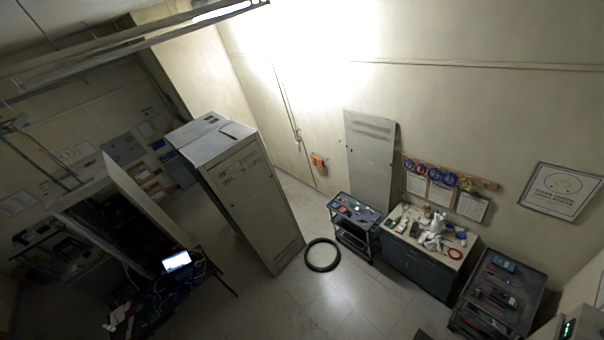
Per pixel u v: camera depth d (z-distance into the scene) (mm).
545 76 1300
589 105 1244
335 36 2146
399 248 2617
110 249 2691
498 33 1337
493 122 1622
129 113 4725
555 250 1833
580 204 1529
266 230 2913
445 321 2526
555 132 1411
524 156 1606
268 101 3820
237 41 3427
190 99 3758
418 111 1984
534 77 1335
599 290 1350
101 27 4047
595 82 1182
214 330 3021
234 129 2458
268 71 3298
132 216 3279
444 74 1668
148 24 1046
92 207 3144
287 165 4860
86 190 2335
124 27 3657
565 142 1405
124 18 3309
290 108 3446
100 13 2142
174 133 2773
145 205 2943
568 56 1196
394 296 2824
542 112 1400
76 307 3796
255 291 3284
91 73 3951
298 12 2294
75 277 3009
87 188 2334
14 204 4083
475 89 1583
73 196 2283
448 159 2046
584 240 1642
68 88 4038
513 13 1248
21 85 866
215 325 3065
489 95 1545
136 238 3264
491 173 1842
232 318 3081
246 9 1294
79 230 2411
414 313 2647
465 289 2002
